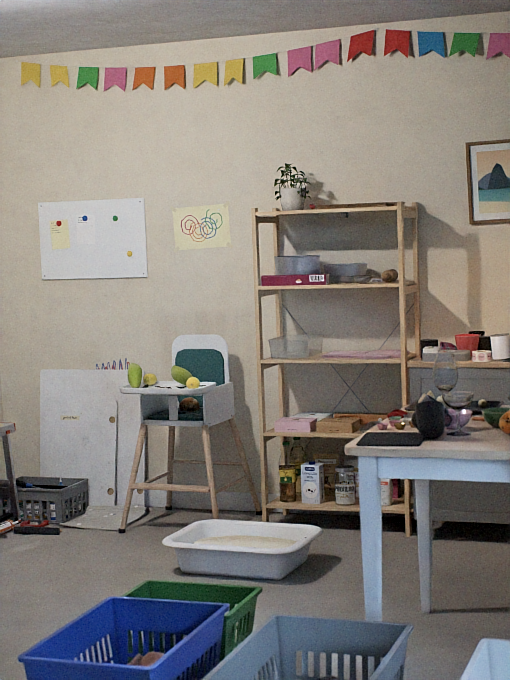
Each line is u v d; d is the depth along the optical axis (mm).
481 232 5793
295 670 3692
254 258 5790
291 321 6139
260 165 6115
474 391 5422
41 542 5823
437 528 5812
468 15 5718
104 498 6424
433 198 5851
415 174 5868
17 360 6666
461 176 5798
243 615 4067
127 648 3939
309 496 5875
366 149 5934
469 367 5409
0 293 6661
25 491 6243
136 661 3759
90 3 5085
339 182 5992
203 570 5147
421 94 5823
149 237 6346
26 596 4958
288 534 5353
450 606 4628
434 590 4836
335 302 6056
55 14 5308
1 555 5612
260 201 6132
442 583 4926
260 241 6152
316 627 3673
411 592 4821
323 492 5894
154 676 3347
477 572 5062
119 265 6403
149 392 5740
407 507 5663
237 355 6250
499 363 5364
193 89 6191
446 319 5886
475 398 5423
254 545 5229
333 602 4729
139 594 4237
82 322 6517
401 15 5657
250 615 4139
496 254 5780
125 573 5239
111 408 6443
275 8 5356
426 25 5785
